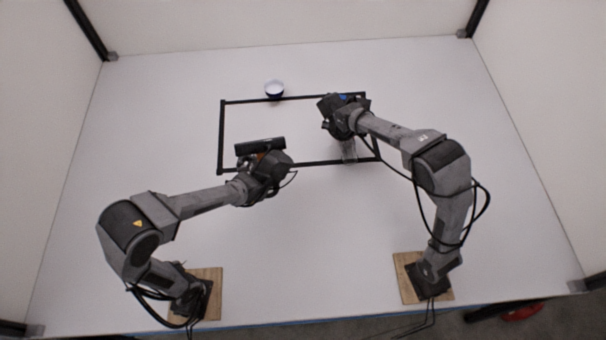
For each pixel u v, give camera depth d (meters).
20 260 0.856
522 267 0.902
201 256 0.932
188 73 1.283
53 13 1.047
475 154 1.083
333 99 0.853
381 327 1.489
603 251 0.826
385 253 0.928
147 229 0.506
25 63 0.919
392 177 1.046
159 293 0.686
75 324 0.847
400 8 1.254
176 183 1.047
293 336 1.477
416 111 1.174
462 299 0.864
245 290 0.885
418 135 0.635
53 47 1.039
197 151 1.105
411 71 1.270
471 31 1.336
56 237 0.964
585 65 0.839
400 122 1.151
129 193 1.032
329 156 1.087
